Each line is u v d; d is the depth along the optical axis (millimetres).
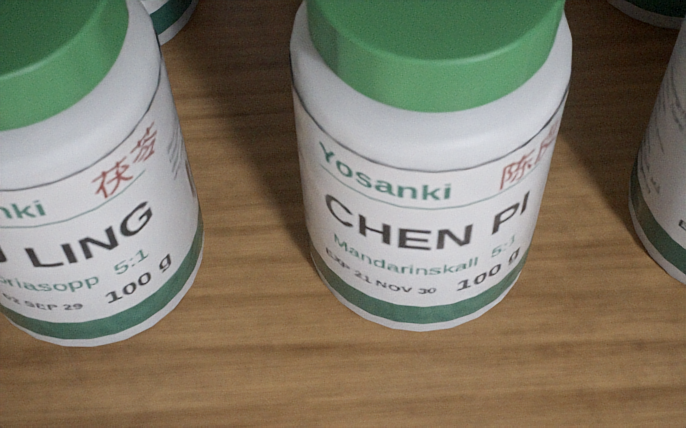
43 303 283
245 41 359
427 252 268
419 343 308
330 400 300
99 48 228
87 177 243
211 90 350
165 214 278
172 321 312
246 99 348
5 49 219
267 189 332
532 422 296
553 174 333
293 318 312
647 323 310
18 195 240
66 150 236
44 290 277
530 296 314
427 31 219
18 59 218
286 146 339
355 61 225
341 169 251
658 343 307
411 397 300
